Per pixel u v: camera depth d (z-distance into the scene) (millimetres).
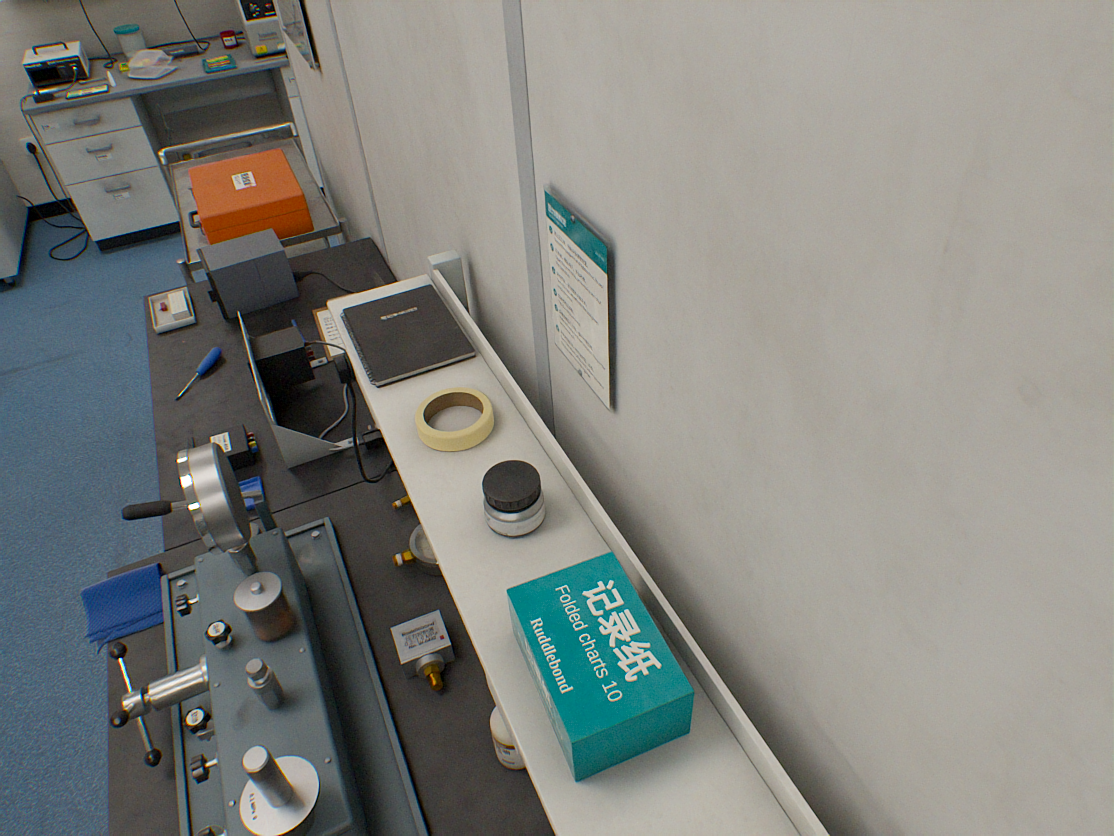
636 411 833
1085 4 293
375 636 1258
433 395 1018
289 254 2989
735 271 570
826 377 510
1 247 3794
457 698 1166
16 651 2280
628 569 803
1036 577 402
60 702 2143
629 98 633
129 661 1252
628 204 695
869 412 482
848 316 472
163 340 1960
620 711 624
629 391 833
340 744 1029
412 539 1354
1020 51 322
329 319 1978
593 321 842
